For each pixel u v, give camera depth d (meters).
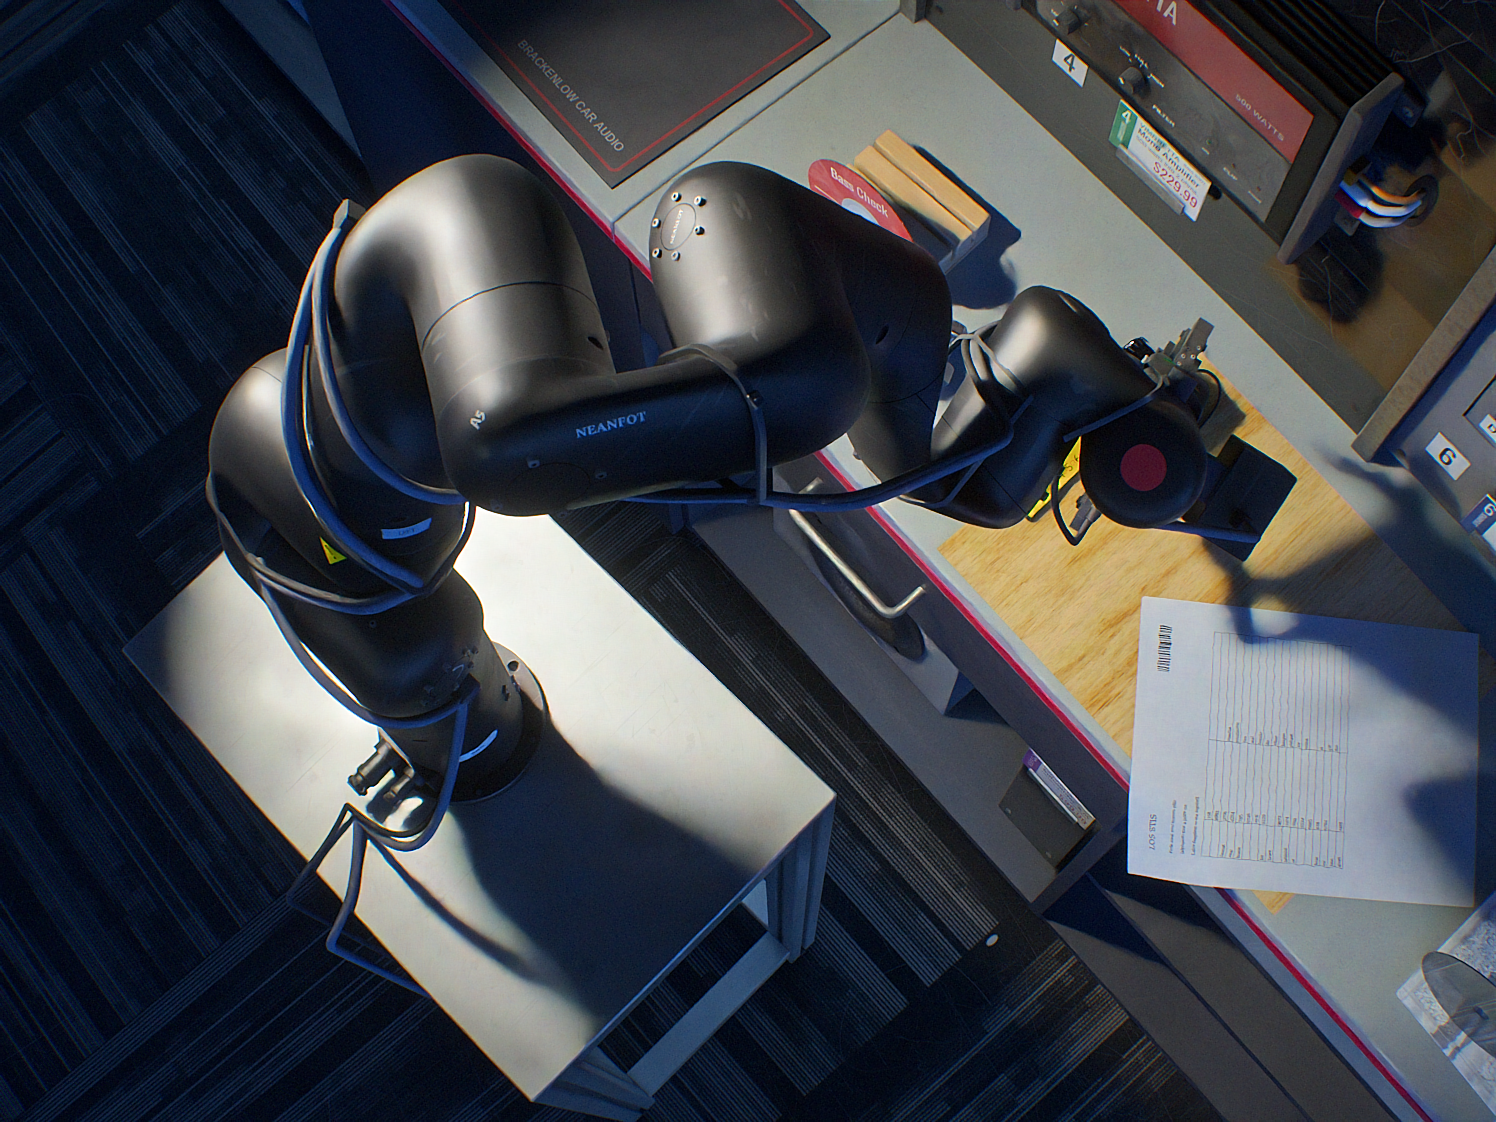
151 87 2.574
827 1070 2.123
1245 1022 1.759
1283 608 1.358
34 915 2.186
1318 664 1.343
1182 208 1.361
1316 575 1.366
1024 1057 2.124
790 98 1.506
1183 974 1.776
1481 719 1.329
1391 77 1.051
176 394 2.412
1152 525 1.014
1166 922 1.793
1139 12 1.159
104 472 2.377
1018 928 2.174
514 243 0.796
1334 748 1.322
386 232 0.819
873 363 0.893
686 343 0.808
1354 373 1.346
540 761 1.311
